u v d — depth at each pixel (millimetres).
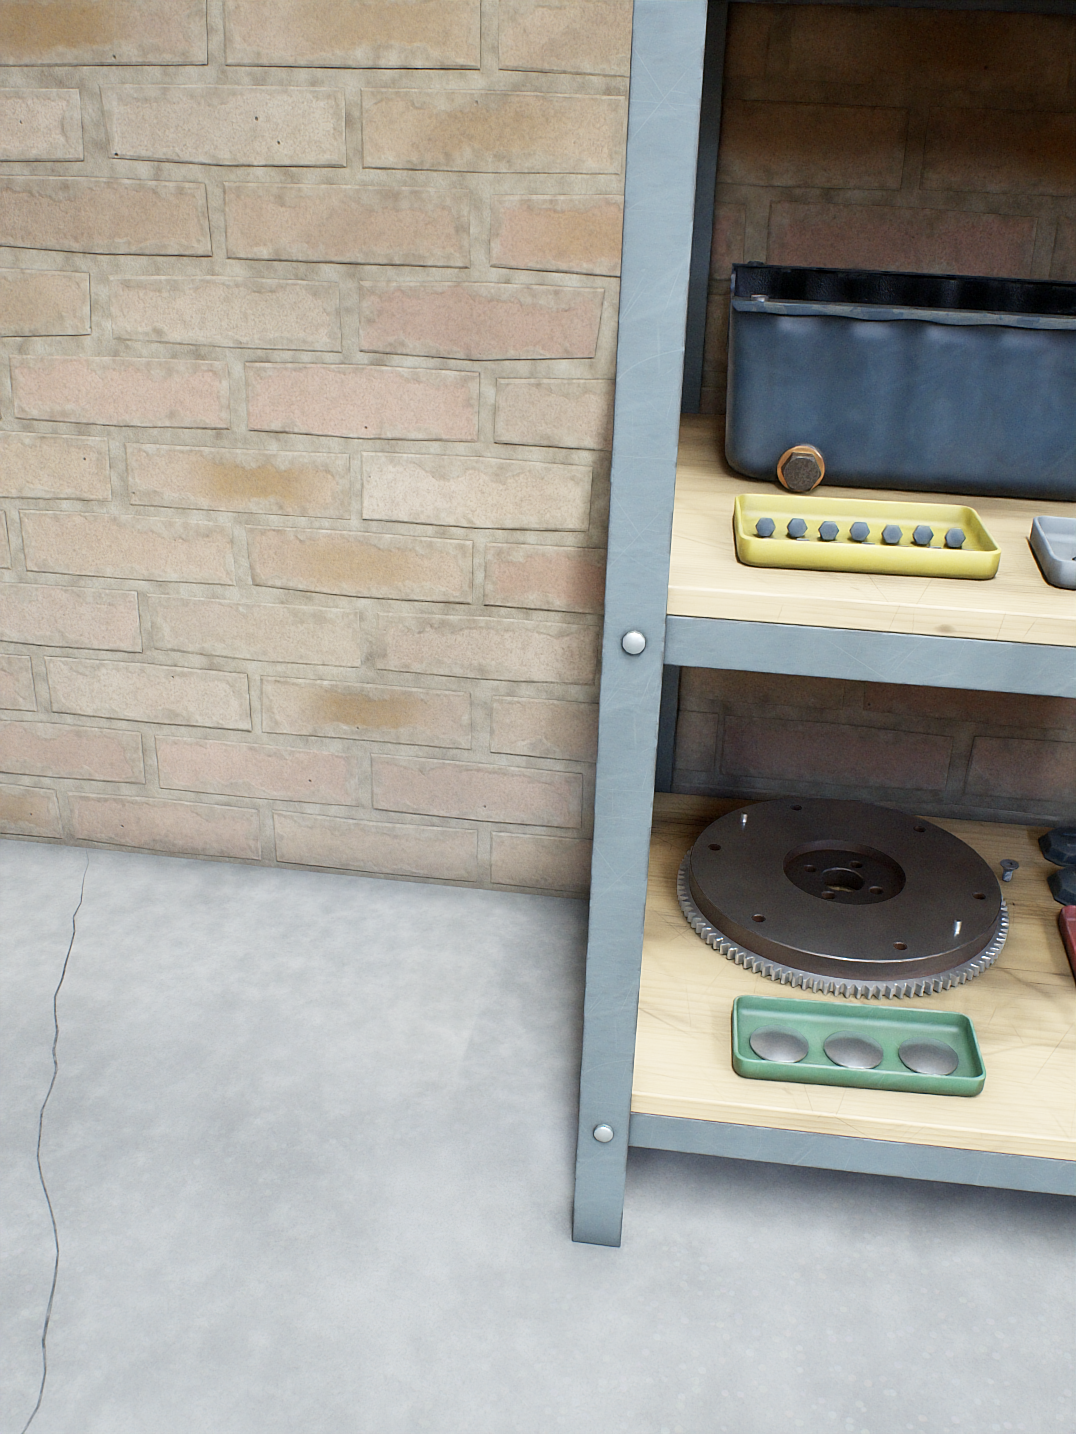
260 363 1201
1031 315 866
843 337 894
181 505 1271
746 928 1051
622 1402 865
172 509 1275
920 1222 1008
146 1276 945
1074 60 1009
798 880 1129
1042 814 1277
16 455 1273
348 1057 1163
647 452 732
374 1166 1048
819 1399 869
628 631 777
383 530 1253
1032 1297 945
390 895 1390
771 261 1102
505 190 1110
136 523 1285
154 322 1200
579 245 1119
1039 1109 916
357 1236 985
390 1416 851
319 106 1102
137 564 1303
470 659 1294
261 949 1300
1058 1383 881
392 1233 988
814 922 1060
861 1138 914
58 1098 1106
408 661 1305
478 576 1258
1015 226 1064
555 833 1363
